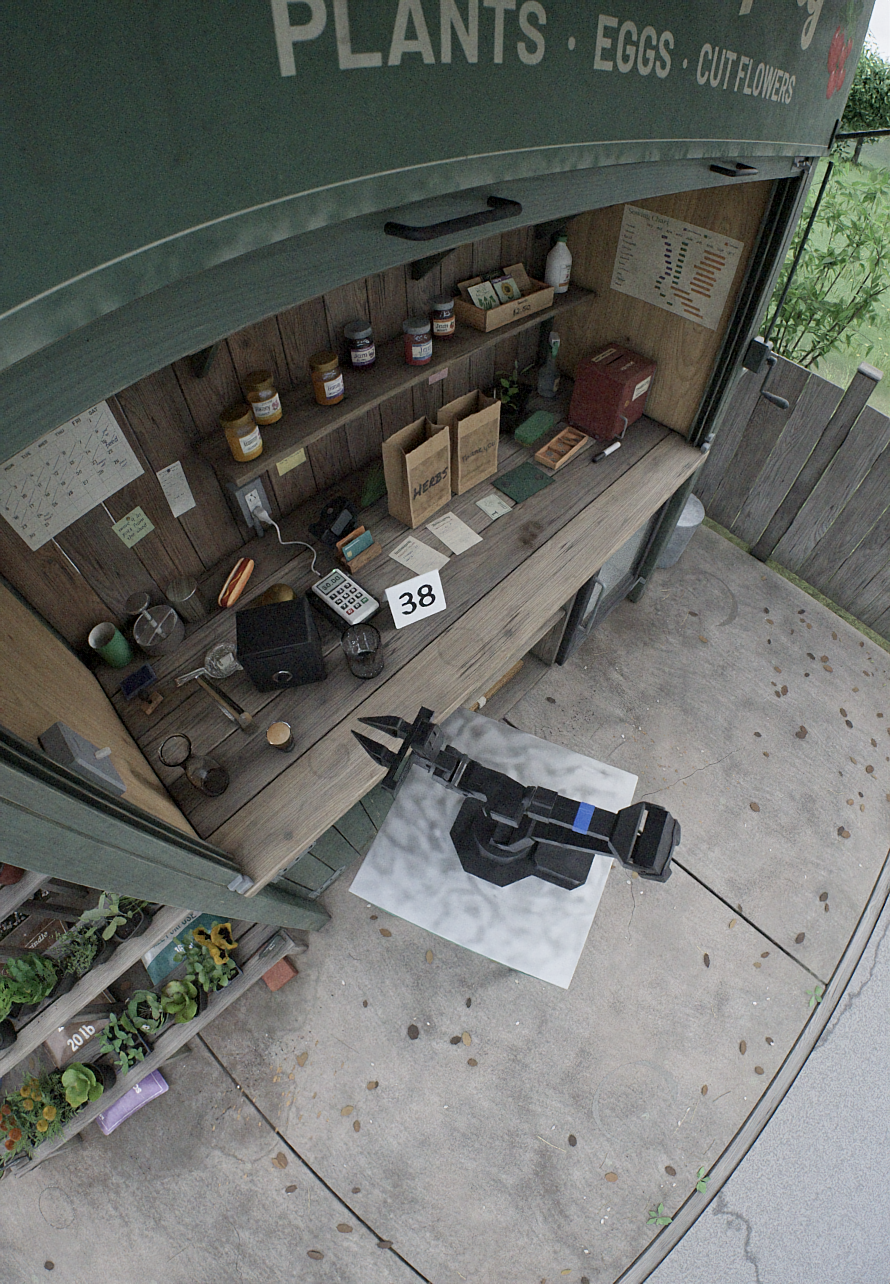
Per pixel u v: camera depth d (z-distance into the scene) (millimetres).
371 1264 996
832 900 1533
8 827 384
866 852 1611
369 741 844
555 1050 1356
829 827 1679
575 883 979
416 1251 1021
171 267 231
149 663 1143
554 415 1621
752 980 1420
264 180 232
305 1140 1210
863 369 1527
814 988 1377
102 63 141
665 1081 1275
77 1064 1000
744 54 409
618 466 1480
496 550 1303
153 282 230
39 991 885
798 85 533
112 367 268
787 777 1800
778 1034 1312
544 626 1636
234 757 1020
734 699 1992
